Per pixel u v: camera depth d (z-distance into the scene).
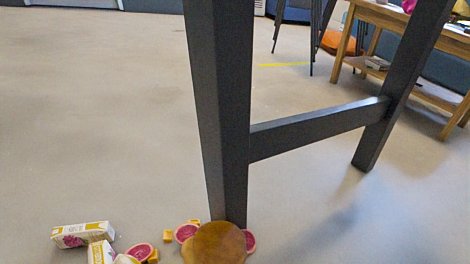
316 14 1.398
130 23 1.631
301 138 0.563
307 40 2.316
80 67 1.073
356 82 1.719
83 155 0.711
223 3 0.265
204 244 0.477
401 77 0.704
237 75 0.331
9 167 0.629
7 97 0.826
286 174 0.843
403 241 0.738
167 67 1.253
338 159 0.977
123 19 1.662
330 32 2.144
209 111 0.369
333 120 0.605
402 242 0.734
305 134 0.564
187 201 0.673
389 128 0.822
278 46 1.959
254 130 0.456
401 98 0.734
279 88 1.357
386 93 0.754
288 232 0.671
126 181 0.677
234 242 0.513
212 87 0.333
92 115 0.851
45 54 1.094
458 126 1.532
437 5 0.578
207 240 0.484
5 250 0.488
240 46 0.308
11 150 0.669
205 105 0.369
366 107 0.674
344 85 1.620
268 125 0.480
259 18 2.587
